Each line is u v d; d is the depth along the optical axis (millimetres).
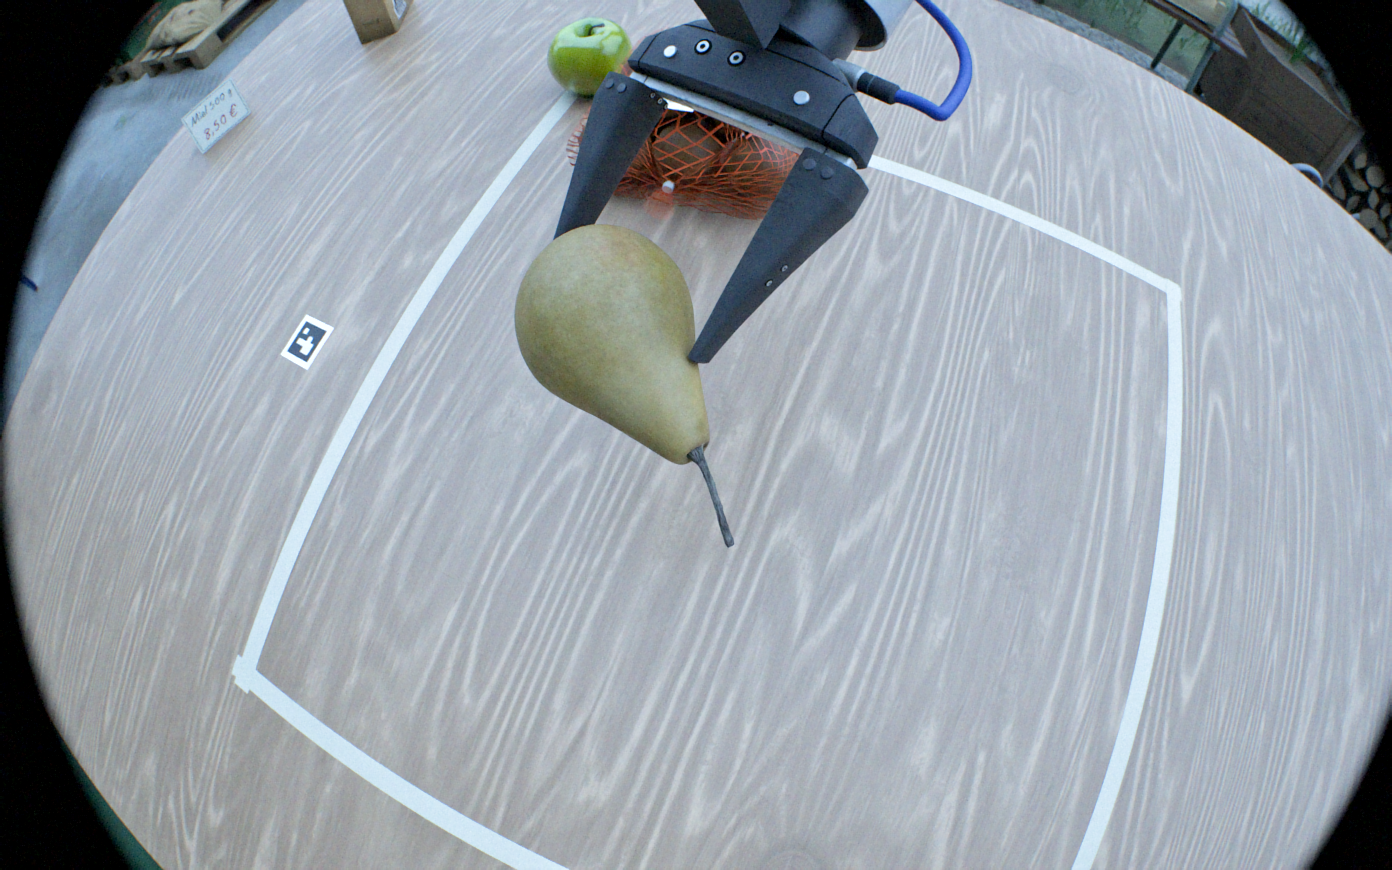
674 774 341
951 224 480
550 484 402
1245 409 425
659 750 346
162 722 328
